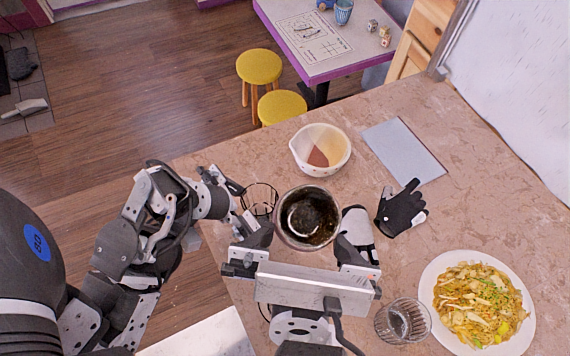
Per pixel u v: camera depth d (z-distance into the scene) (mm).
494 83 710
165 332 1301
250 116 1790
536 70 627
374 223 637
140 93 1837
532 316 560
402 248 625
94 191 1562
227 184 517
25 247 185
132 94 1832
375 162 708
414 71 1096
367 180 688
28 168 1605
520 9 606
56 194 1549
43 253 204
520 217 662
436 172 699
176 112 1786
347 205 661
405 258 616
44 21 2032
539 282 604
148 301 374
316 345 217
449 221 653
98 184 1579
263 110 1410
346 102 780
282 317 238
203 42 2033
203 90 1862
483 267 545
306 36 1281
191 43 2026
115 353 221
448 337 549
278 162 701
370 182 686
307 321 235
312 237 413
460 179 697
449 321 536
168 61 1952
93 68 1908
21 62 1858
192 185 415
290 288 204
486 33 687
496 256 624
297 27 1306
